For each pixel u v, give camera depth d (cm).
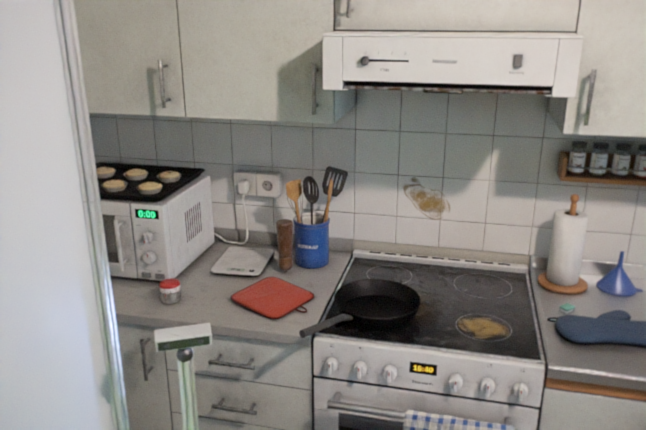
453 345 159.2
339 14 159.5
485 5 150.7
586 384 150.5
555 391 153.0
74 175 95.4
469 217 204.5
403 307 177.9
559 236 185.5
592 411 152.5
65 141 92.6
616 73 148.9
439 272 202.3
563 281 188.7
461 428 153.6
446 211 205.7
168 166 219.1
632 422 150.9
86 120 94.3
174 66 175.0
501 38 138.5
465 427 153.4
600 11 145.3
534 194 197.0
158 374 181.5
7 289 82.5
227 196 223.2
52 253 91.3
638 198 190.0
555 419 155.6
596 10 145.5
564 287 188.4
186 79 175.4
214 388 178.3
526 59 138.6
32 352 88.5
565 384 151.8
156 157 224.8
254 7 164.1
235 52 169.4
